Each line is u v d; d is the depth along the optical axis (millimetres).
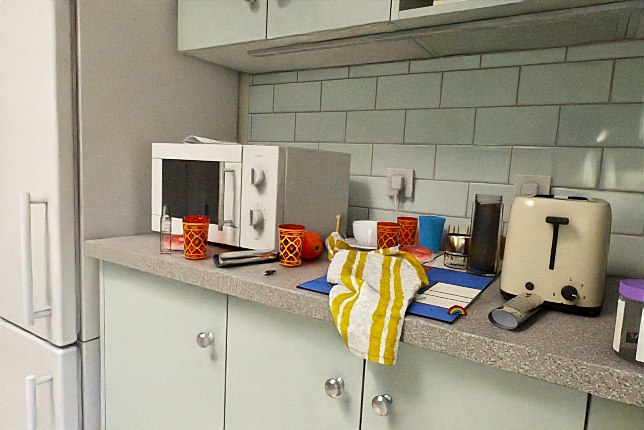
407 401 705
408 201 1282
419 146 1252
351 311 678
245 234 1052
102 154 1160
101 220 1178
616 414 550
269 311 850
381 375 727
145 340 1076
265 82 1535
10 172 1190
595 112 1017
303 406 822
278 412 857
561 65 1047
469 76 1163
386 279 824
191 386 994
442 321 643
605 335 625
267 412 873
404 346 701
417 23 938
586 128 1029
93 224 1160
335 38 1077
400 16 918
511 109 1113
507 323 636
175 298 1001
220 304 923
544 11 834
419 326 642
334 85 1387
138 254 999
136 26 1204
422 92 1235
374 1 947
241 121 1617
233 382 919
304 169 1075
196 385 985
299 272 901
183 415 1018
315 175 1122
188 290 975
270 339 854
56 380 1139
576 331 635
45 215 1104
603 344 590
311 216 1127
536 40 1011
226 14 1180
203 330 958
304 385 817
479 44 1065
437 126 1219
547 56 1061
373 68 1310
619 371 512
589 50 1014
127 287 1100
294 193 1050
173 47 1314
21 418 1271
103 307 1166
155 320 1048
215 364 945
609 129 1005
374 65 1308
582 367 532
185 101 1375
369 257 932
